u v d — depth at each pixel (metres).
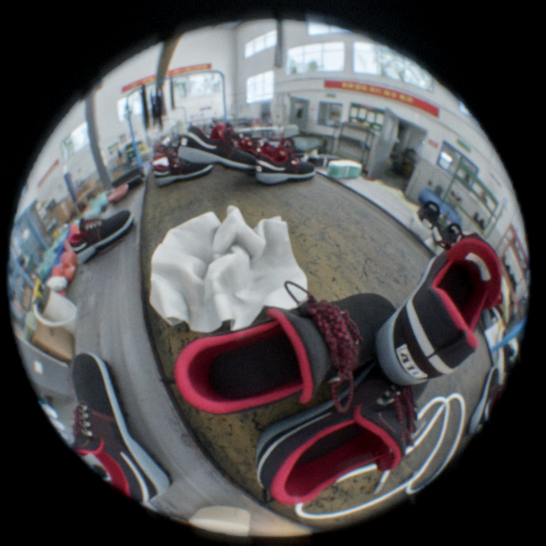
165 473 0.070
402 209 0.542
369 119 2.193
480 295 0.061
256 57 2.055
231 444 0.139
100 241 0.335
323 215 0.434
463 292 0.122
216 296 0.181
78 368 0.101
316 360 0.086
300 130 3.666
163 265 0.200
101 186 3.063
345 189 0.574
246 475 0.104
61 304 0.539
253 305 0.254
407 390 0.091
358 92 1.688
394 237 0.401
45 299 0.328
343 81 1.642
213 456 0.122
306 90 2.684
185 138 0.289
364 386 0.142
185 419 0.157
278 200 0.475
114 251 0.352
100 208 1.721
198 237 0.289
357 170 0.676
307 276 0.307
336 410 0.122
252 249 0.274
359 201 0.517
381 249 0.363
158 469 0.069
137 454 0.069
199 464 0.107
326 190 0.546
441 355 0.052
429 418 0.112
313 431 0.096
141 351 0.208
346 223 0.418
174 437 0.131
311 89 2.542
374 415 0.078
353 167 0.652
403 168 4.187
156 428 0.133
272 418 0.168
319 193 0.523
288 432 0.111
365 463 0.059
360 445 0.098
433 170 1.708
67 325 0.578
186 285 0.225
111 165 4.178
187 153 0.318
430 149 1.432
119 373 0.174
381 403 0.089
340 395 0.158
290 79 2.617
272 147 0.535
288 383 0.172
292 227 0.393
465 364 0.148
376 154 2.335
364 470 0.084
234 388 0.169
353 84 1.545
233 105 5.516
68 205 2.440
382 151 2.324
